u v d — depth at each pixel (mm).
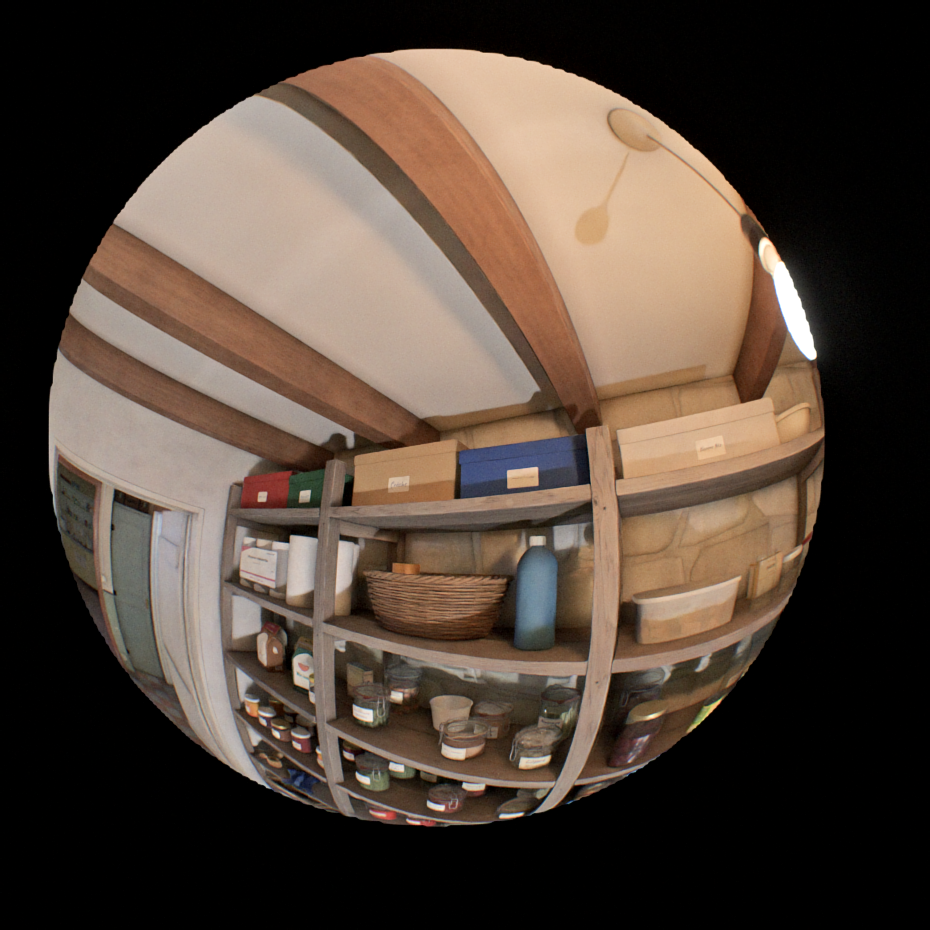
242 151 247
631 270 451
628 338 622
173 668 1027
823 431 190
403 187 361
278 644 957
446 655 539
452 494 729
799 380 460
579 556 788
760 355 426
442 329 659
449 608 649
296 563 922
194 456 1131
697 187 231
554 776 321
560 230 408
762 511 510
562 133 247
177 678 968
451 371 804
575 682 645
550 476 616
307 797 565
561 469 610
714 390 687
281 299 566
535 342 507
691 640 346
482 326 643
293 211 382
